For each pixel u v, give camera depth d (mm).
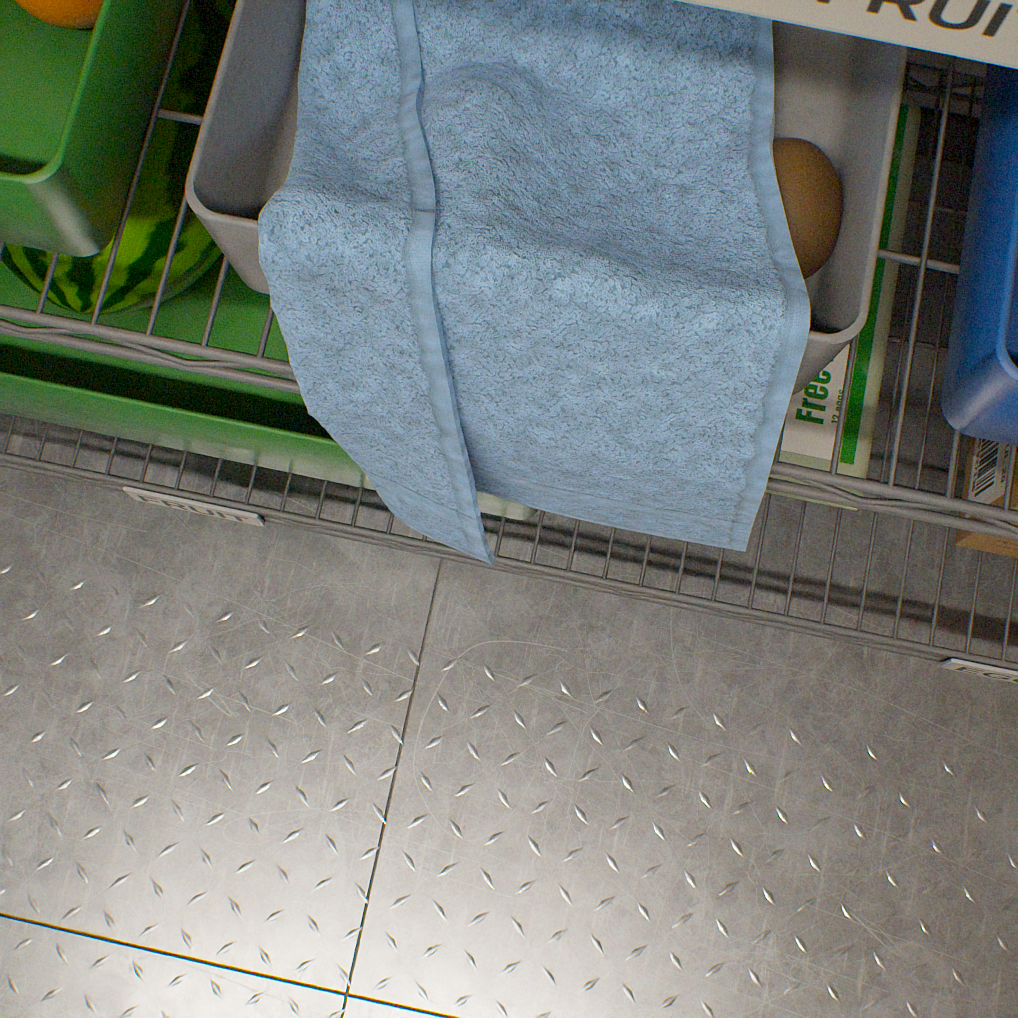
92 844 1102
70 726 1121
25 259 884
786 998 1079
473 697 1127
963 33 266
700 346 531
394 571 1149
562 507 729
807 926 1090
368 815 1108
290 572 1148
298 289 542
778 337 520
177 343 616
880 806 1110
